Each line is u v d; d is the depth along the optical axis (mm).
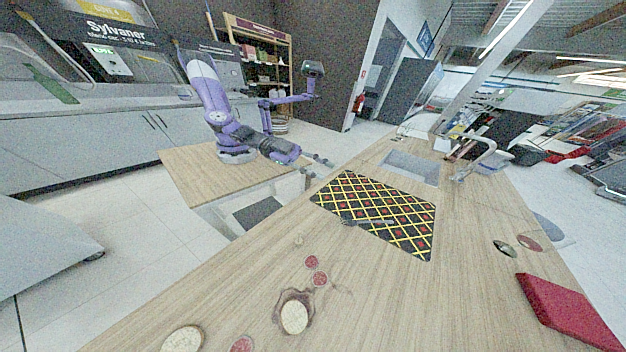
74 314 750
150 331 242
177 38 1570
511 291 365
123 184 1457
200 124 1820
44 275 775
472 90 1193
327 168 2173
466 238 479
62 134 1149
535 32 4713
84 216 1155
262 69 3070
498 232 519
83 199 1271
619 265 1430
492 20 4125
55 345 670
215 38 2249
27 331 691
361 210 516
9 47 1007
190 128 1765
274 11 2660
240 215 1103
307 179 797
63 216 1030
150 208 1283
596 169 3094
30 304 758
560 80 5930
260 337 252
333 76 2834
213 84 315
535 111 748
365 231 452
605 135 3924
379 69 6713
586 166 3393
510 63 8744
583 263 1395
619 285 1260
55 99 1248
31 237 682
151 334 240
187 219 1245
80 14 1146
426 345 270
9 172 1074
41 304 763
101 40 1266
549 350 286
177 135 1707
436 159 975
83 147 1258
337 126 3486
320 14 2352
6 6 965
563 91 8896
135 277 897
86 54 1251
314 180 1900
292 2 2445
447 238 470
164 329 246
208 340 242
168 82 1769
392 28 2748
